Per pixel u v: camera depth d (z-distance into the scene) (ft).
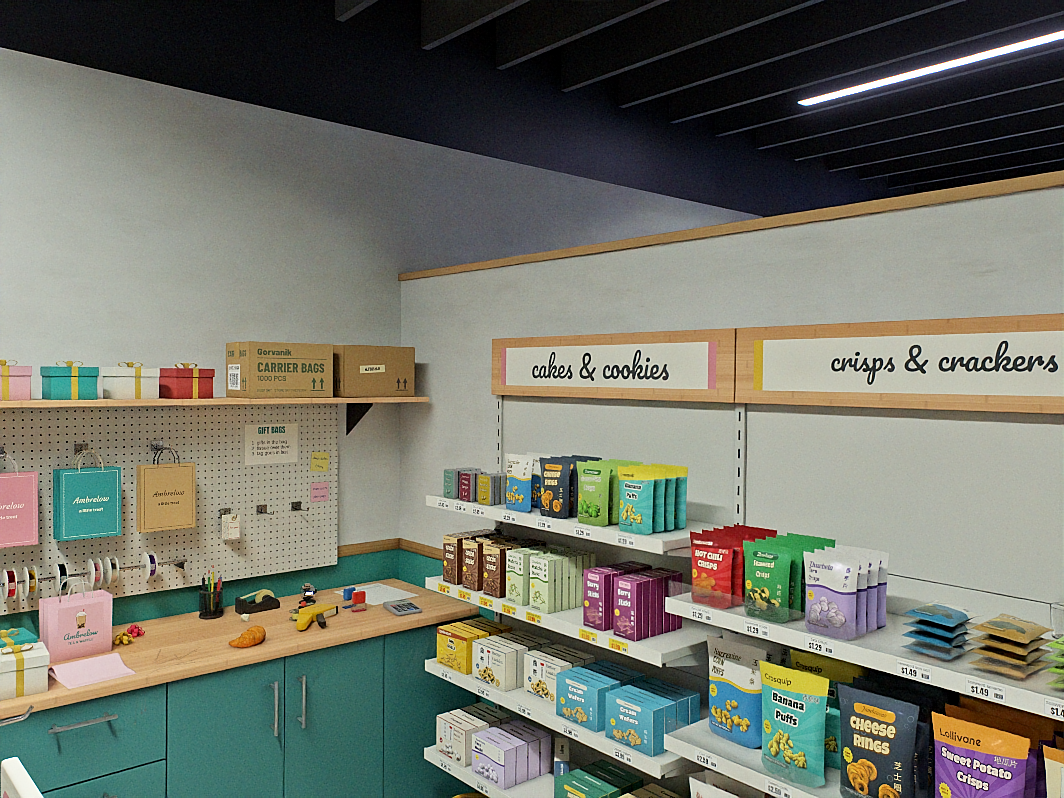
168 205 10.184
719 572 6.769
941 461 6.420
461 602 10.946
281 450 11.027
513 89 13.519
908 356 6.476
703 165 16.613
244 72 10.736
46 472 9.311
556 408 9.560
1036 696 5.017
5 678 7.622
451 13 11.791
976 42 12.443
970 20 11.914
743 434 7.680
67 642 8.669
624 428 8.798
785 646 7.152
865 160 18.733
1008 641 5.320
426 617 10.263
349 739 9.692
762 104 15.953
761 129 17.541
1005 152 17.901
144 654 8.852
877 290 6.984
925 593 6.522
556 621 8.071
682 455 8.240
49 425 9.317
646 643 7.388
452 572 9.417
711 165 16.771
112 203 9.791
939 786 5.557
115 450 9.750
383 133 12.031
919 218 6.726
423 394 11.874
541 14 12.433
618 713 7.579
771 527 7.514
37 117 9.295
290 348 10.290
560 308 9.788
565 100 14.239
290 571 11.297
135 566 9.662
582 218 14.562
